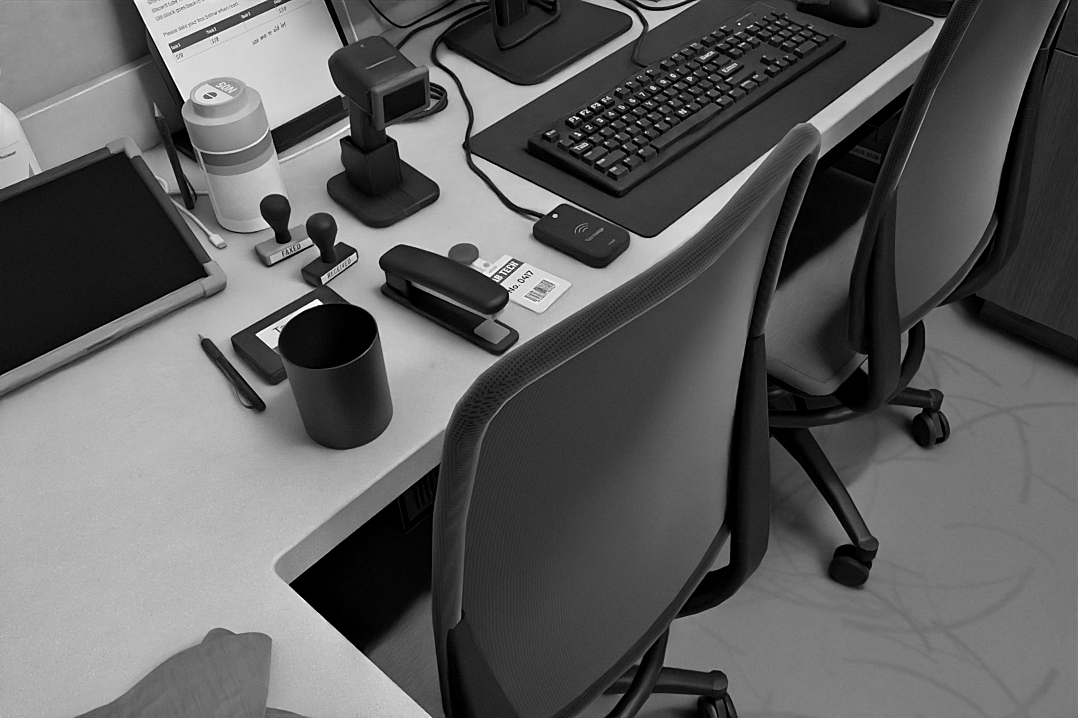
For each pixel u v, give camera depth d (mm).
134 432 912
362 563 1227
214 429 910
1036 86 1437
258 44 1215
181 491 861
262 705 687
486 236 1092
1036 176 1890
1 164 1042
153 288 1011
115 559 814
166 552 817
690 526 1081
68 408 938
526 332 981
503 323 980
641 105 1215
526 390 656
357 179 1135
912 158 1193
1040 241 1955
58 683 738
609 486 859
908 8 1414
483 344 961
